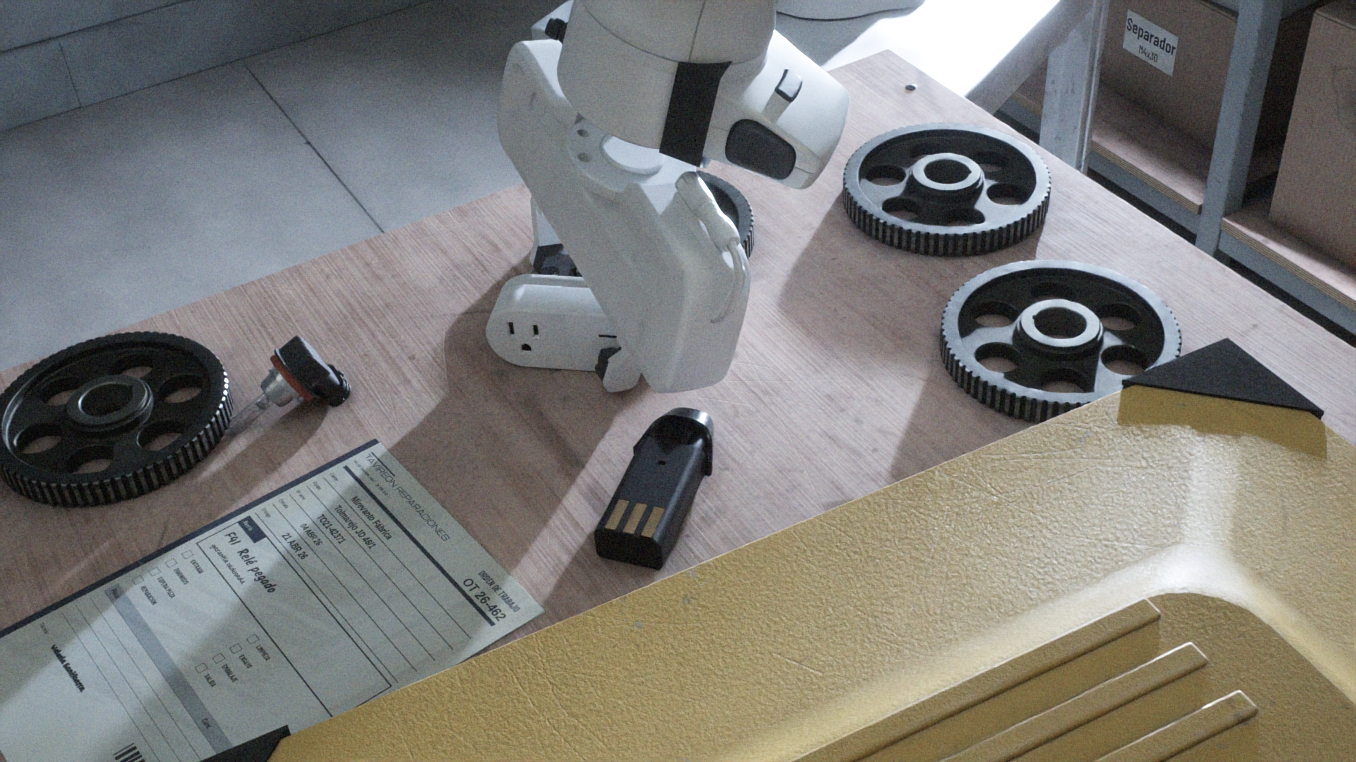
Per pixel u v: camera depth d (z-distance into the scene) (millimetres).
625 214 740
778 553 505
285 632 702
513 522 748
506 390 821
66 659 698
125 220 2447
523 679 472
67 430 801
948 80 1333
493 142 2562
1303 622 467
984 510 515
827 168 962
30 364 859
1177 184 2188
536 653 479
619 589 712
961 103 1009
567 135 762
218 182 2515
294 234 2394
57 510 771
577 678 471
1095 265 848
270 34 2818
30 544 755
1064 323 823
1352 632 469
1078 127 1601
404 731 460
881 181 948
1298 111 2000
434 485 770
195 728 665
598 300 777
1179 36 2222
